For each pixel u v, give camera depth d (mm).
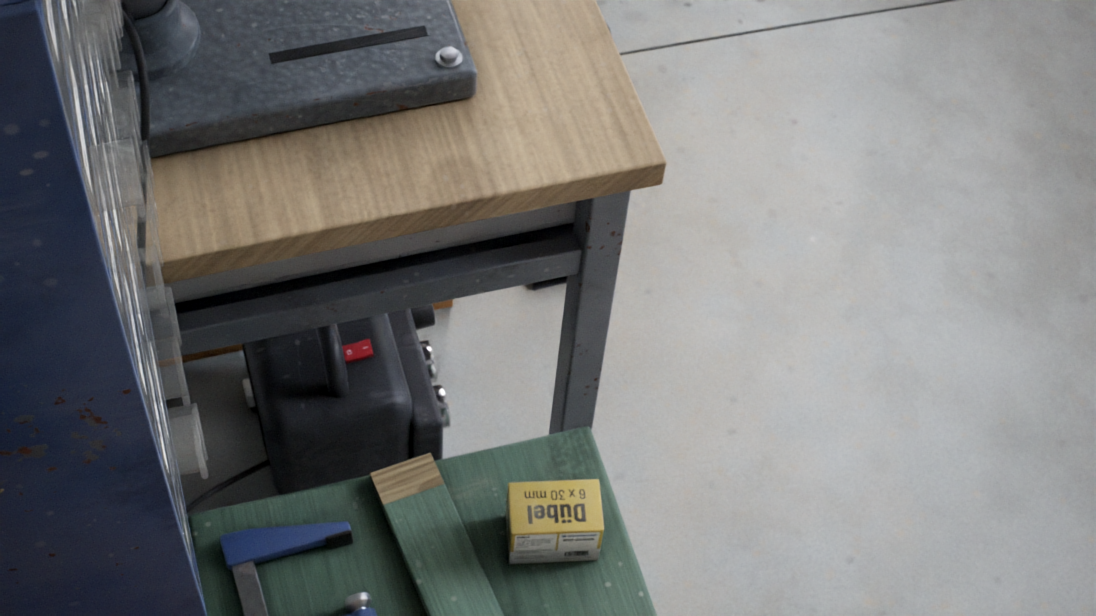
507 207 1250
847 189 2274
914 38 2461
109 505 633
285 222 1207
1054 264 2217
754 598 1899
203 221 1203
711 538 1943
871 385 2083
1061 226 2258
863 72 2411
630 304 2137
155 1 1209
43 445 584
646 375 2074
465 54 1273
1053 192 2295
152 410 642
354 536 1410
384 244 1337
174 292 1307
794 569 1924
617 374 2073
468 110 1281
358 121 1269
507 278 1366
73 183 475
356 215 1214
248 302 1314
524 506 1369
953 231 2241
